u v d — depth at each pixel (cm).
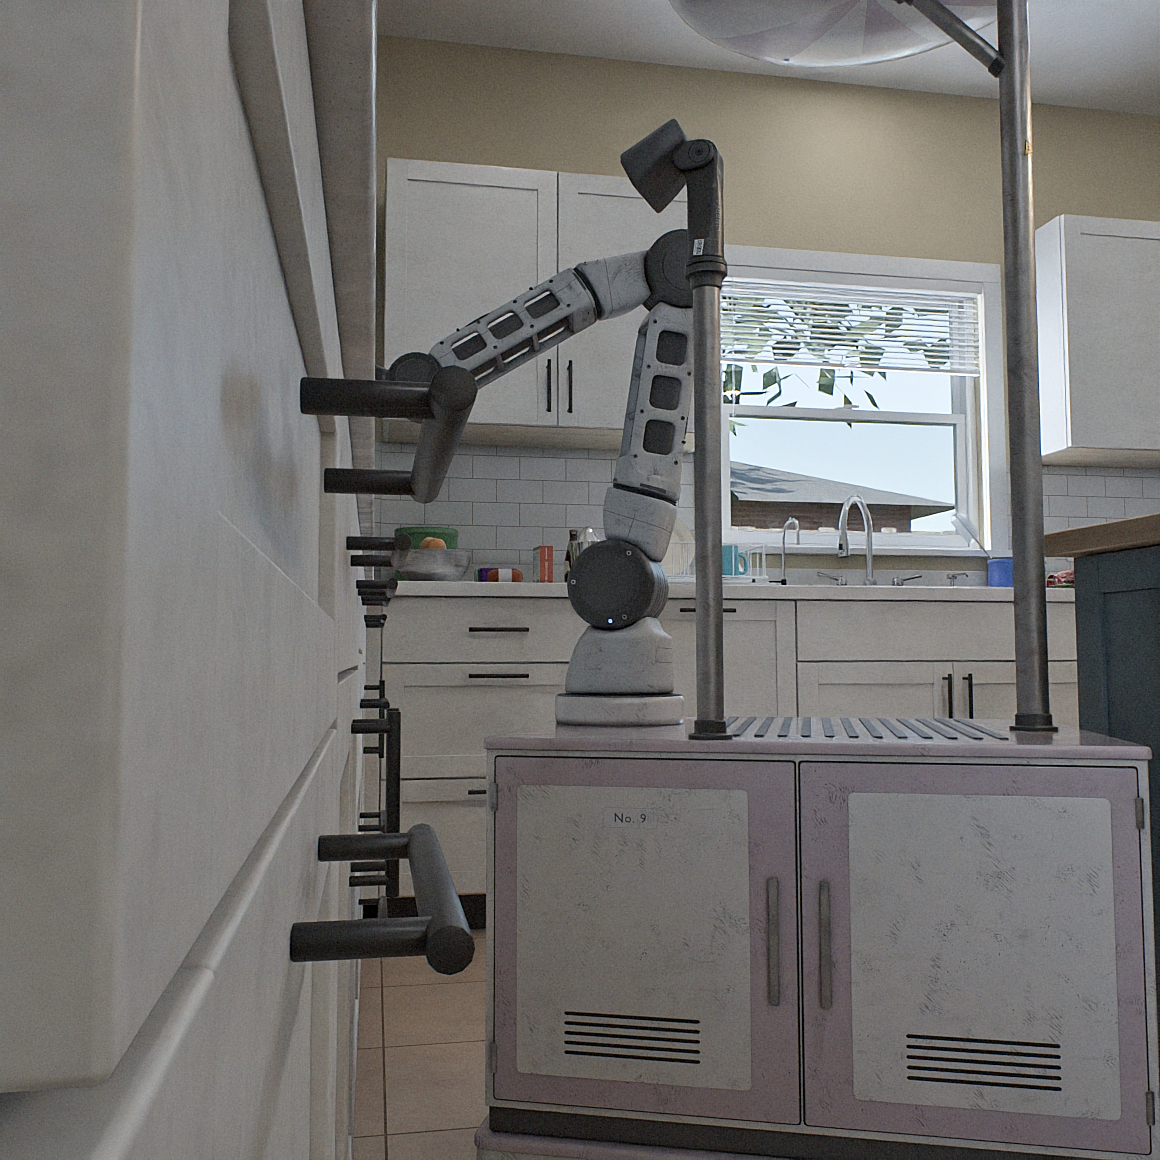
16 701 7.8
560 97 363.0
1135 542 153.9
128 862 8.2
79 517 7.9
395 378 151.6
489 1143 125.5
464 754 281.7
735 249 369.5
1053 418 361.8
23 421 7.9
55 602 7.8
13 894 7.7
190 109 10.5
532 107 360.9
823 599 301.1
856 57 172.2
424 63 355.0
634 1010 123.9
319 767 38.2
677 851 124.0
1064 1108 114.0
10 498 7.8
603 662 152.9
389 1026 211.5
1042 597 140.9
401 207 316.8
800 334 375.1
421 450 31.7
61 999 7.7
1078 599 170.7
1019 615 141.6
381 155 350.3
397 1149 158.5
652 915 124.1
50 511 7.9
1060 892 115.4
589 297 154.2
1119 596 162.5
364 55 29.0
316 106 31.6
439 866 31.9
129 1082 9.4
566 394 322.3
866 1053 118.4
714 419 128.8
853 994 119.1
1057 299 360.4
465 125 356.2
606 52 363.4
